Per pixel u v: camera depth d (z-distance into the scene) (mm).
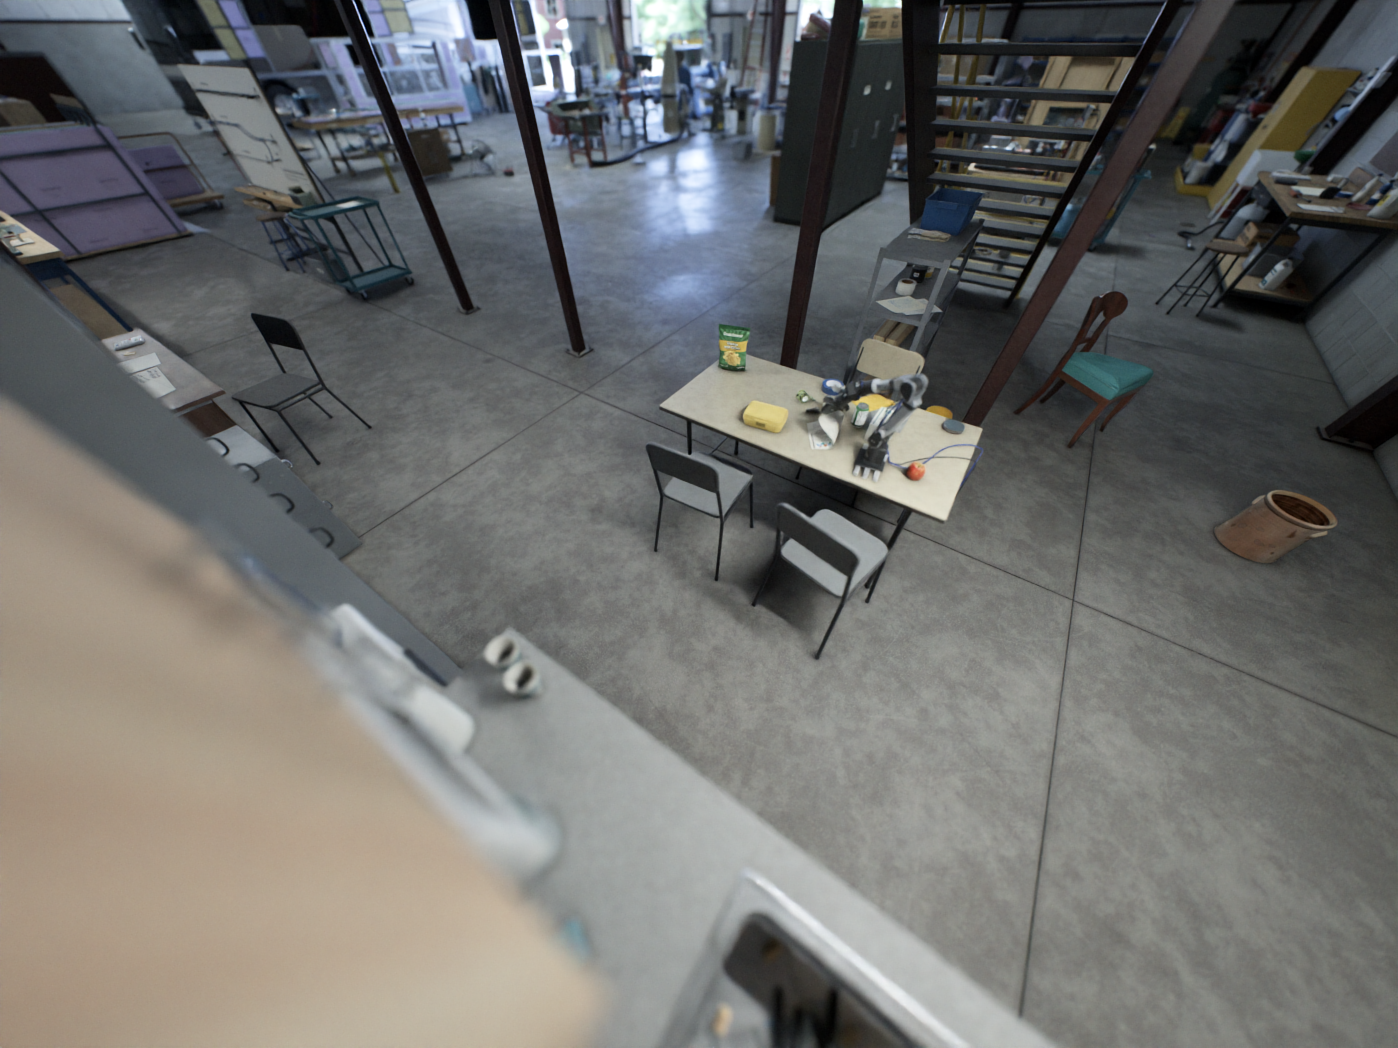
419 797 366
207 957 116
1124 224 6854
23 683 149
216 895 135
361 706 449
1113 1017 1371
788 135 6200
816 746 1894
